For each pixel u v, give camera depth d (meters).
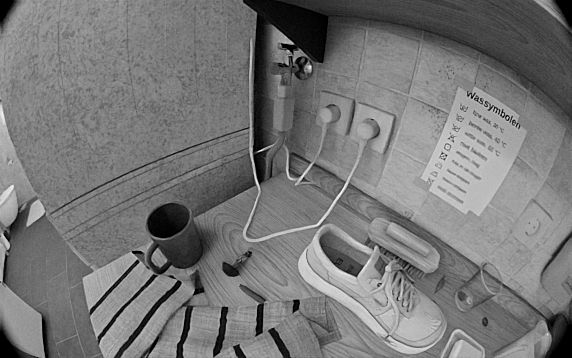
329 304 0.275
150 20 0.212
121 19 0.173
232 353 0.180
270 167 0.556
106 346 0.136
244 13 0.326
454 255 0.291
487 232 0.234
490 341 0.136
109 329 0.164
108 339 0.148
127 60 0.223
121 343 0.152
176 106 0.340
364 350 0.206
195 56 0.314
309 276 0.296
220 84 0.387
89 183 0.255
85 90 0.188
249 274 0.312
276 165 0.643
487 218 0.231
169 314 0.215
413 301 0.216
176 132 0.367
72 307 0.594
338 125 0.404
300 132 0.510
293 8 0.255
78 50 0.143
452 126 0.243
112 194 0.304
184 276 0.255
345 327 0.241
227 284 0.291
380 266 0.229
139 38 0.218
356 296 0.248
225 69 0.376
